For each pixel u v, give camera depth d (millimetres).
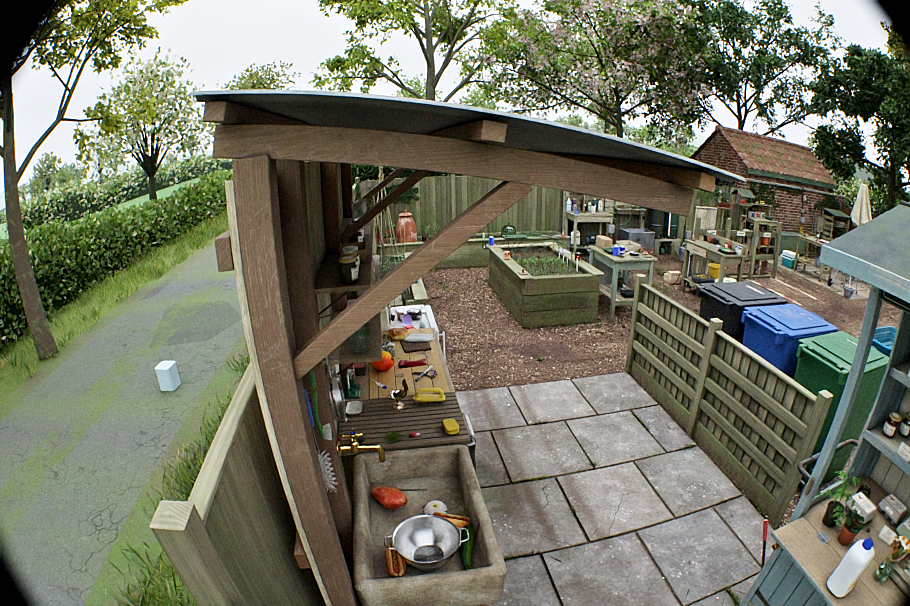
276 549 1163
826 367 2361
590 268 5675
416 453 1984
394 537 1530
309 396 1389
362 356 1880
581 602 2066
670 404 3719
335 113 1009
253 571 942
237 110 741
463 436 2074
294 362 967
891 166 9129
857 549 945
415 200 8345
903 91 6401
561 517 2696
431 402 2338
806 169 10124
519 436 3525
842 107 9247
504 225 8429
